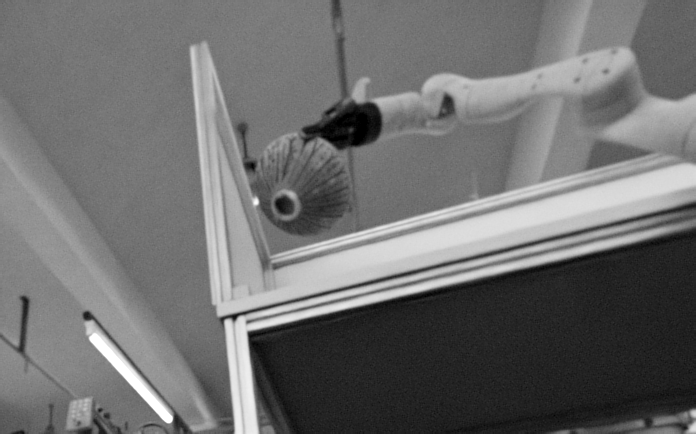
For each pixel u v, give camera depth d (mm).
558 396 1342
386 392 1276
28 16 3592
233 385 928
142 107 4200
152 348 6263
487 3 3668
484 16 3740
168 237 5438
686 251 884
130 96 4116
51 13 3583
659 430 2573
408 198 5148
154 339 6391
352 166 3975
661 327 1084
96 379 7875
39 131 4335
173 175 4777
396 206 5229
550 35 3691
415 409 1367
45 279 5901
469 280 864
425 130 1124
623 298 990
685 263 911
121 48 3803
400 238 1824
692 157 751
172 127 4364
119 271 5693
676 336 1117
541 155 4174
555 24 3598
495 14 3733
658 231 798
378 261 1819
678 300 1004
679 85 4268
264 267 1920
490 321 1034
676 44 3981
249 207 1696
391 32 3802
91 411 2691
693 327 1090
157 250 5594
